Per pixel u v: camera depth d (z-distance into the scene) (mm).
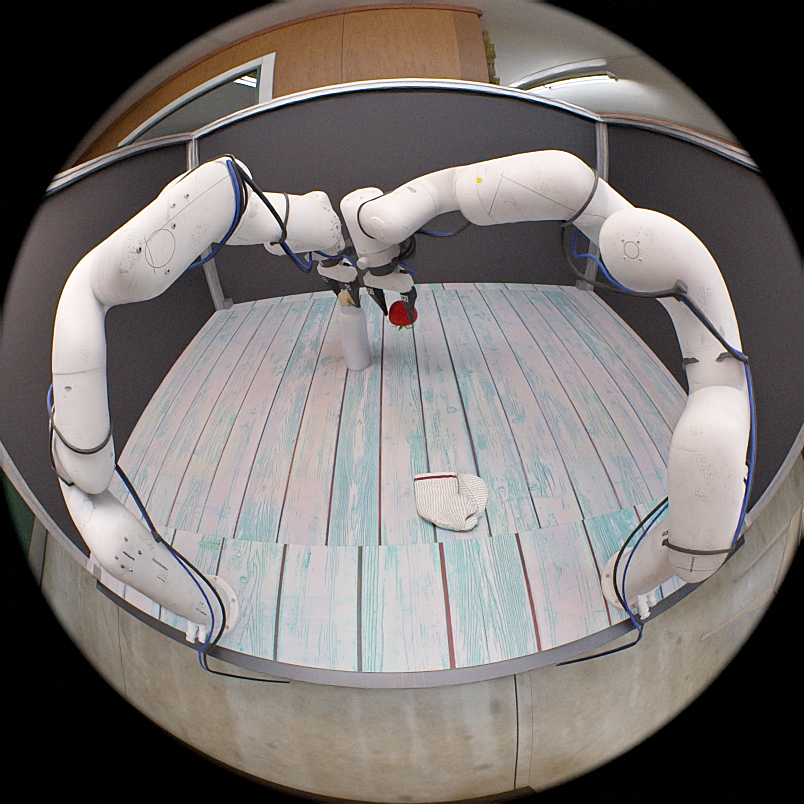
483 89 712
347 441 682
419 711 732
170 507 537
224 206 240
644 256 199
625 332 1008
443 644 375
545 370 842
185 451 658
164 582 258
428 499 561
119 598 329
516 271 1265
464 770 410
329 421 728
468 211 342
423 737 618
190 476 604
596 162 901
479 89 714
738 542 346
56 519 268
